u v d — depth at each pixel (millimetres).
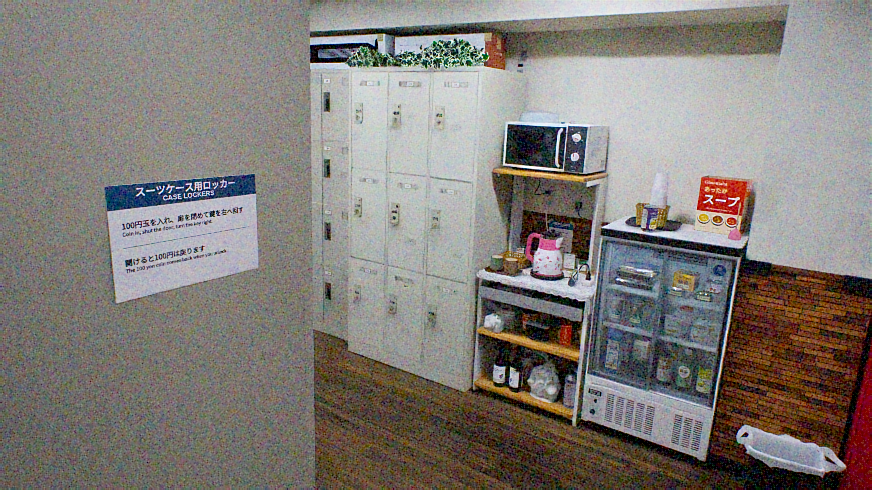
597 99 3026
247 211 970
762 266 2345
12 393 717
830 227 2209
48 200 715
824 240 2228
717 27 2656
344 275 3735
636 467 2585
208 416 974
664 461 2639
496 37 3043
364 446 2657
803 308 2303
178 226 868
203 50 857
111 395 825
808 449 2348
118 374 829
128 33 763
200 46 852
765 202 2319
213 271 933
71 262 750
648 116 2896
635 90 2910
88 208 757
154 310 860
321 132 3632
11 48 658
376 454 2600
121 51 759
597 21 2729
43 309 731
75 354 774
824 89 2146
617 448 2727
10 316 701
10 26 654
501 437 2778
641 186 2975
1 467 720
